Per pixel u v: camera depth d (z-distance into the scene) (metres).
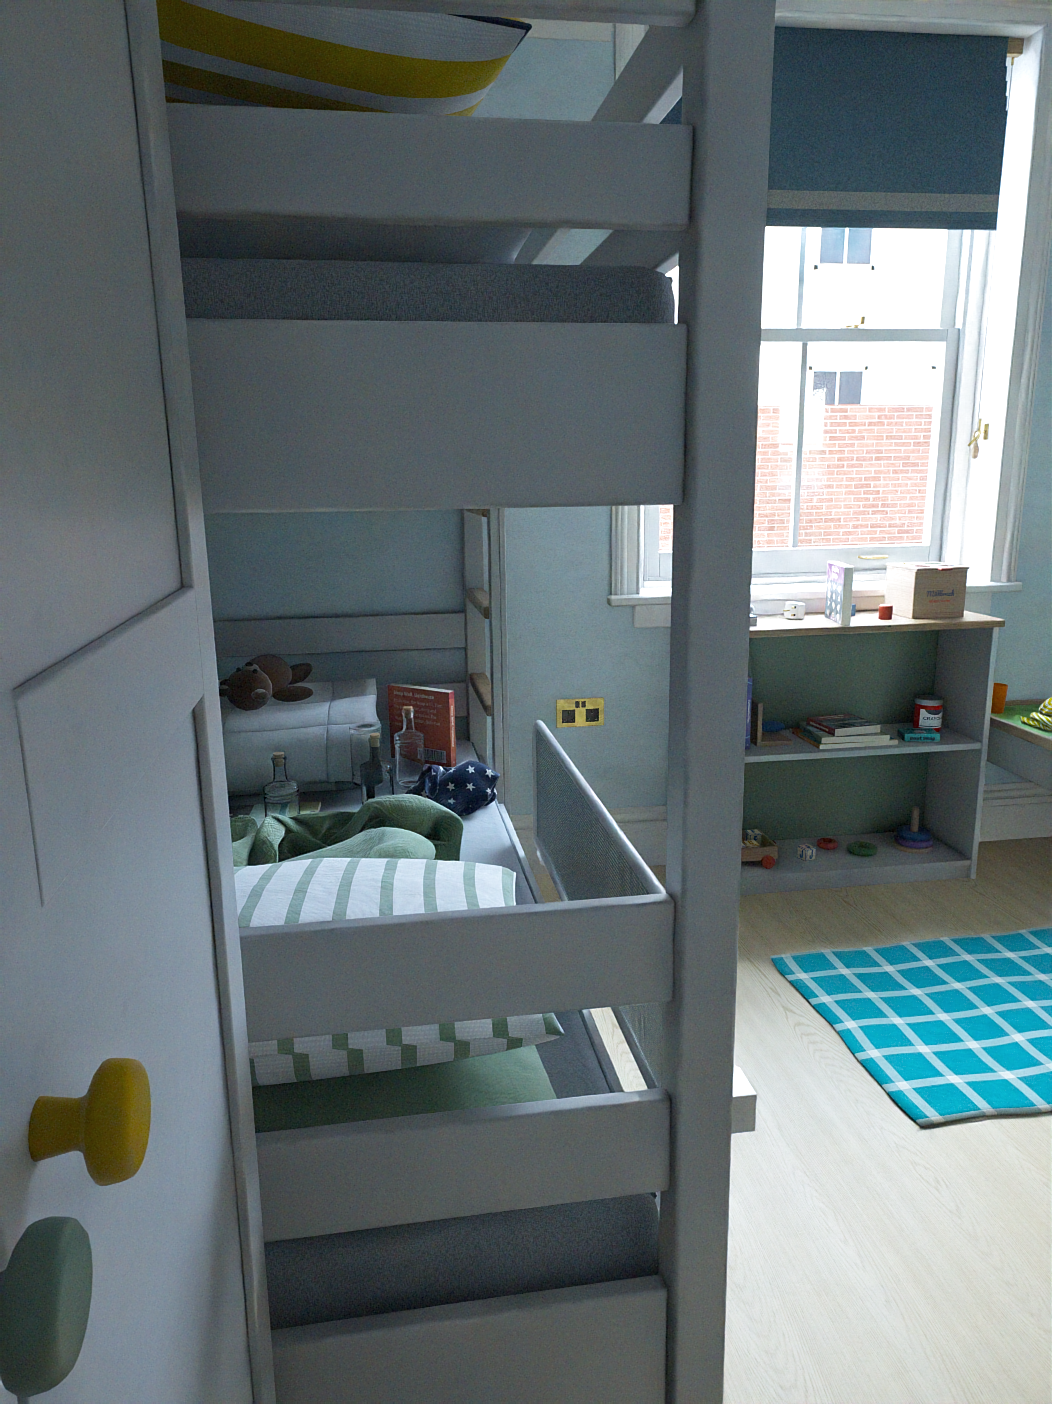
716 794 0.848
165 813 0.540
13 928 0.292
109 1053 0.413
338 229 0.801
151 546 0.538
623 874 1.348
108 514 0.452
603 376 0.771
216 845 0.657
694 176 0.748
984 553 3.046
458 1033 0.926
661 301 0.811
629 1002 0.897
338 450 0.753
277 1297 0.957
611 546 2.831
